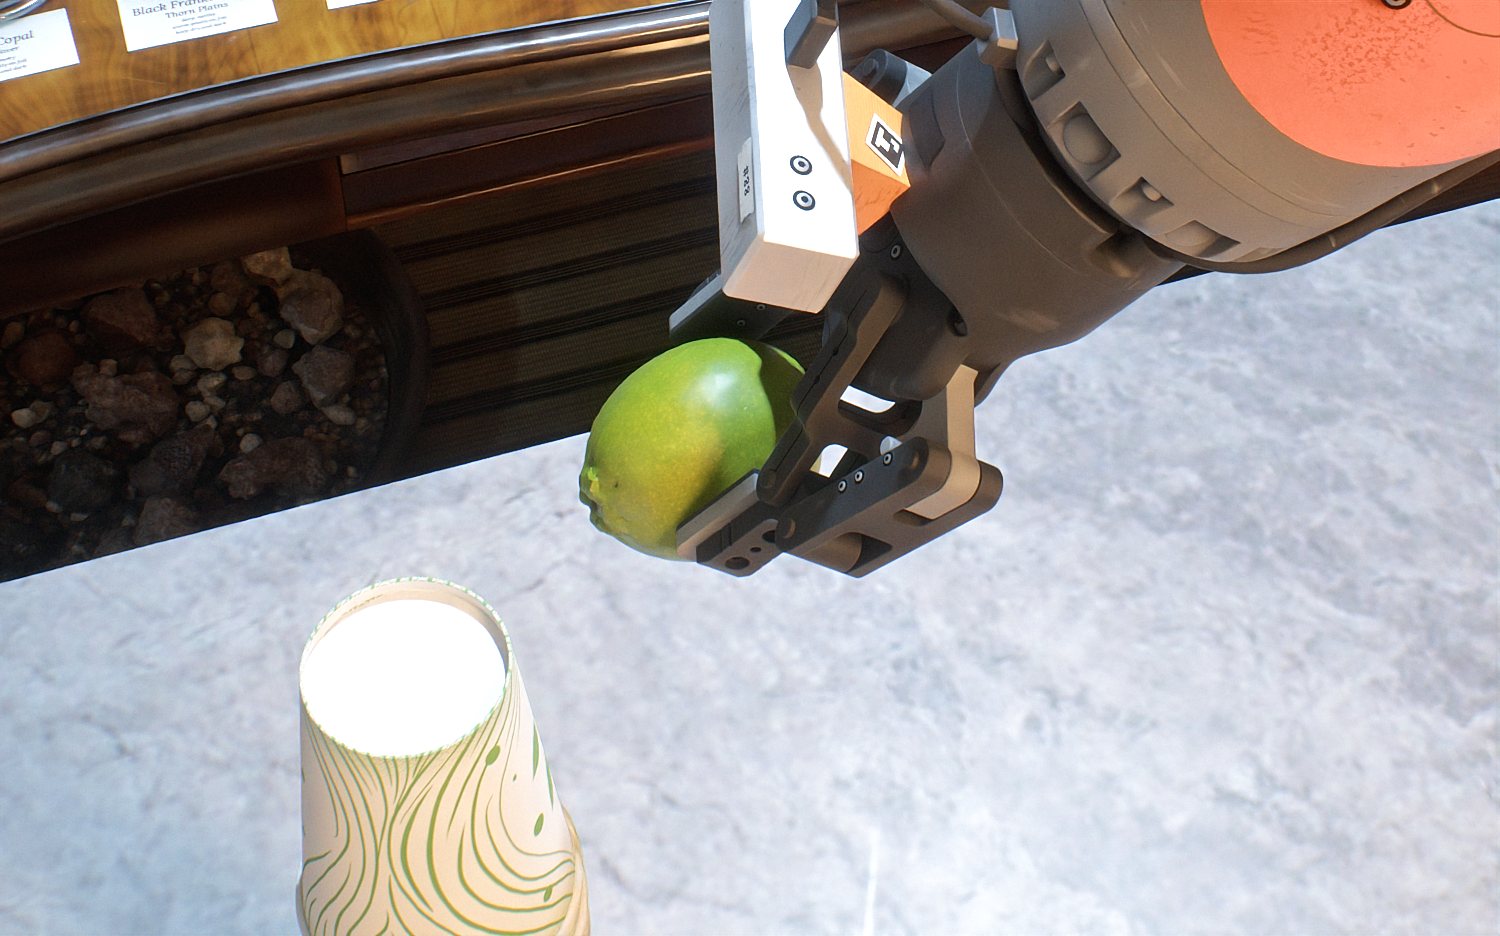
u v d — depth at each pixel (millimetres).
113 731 1028
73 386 2090
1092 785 1024
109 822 1001
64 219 1288
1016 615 1078
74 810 1004
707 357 725
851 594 1083
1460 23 532
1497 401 1165
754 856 999
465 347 2179
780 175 608
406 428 2019
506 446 2108
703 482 710
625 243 2264
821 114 626
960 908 986
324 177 1437
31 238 1392
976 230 628
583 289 2227
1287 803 1021
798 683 1053
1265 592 1090
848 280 690
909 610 1079
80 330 2132
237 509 1987
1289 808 1020
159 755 1022
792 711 1044
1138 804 1019
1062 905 989
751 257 600
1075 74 590
